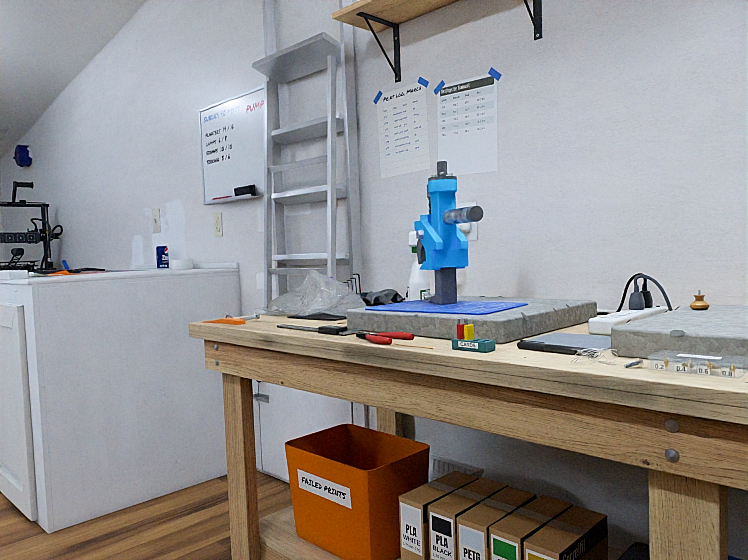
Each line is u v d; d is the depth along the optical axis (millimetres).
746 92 1270
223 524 2175
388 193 2023
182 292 2510
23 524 2239
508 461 1752
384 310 1280
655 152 1408
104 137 3680
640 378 763
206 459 2597
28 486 2213
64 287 2184
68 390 2197
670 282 1403
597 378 801
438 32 1832
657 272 1422
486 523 1189
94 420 2264
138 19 3249
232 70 2641
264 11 2338
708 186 1333
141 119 3305
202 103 2838
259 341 1364
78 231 4094
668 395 738
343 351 1161
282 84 2395
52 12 3161
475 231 1777
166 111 3095
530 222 1651
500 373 909
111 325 2305
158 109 3156
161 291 2445
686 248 1373
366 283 2126
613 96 1469
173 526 2174
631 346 893
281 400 2509
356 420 2186
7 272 2262
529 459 1702
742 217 1290
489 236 1749
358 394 1185
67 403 2195
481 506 1268
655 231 1419
